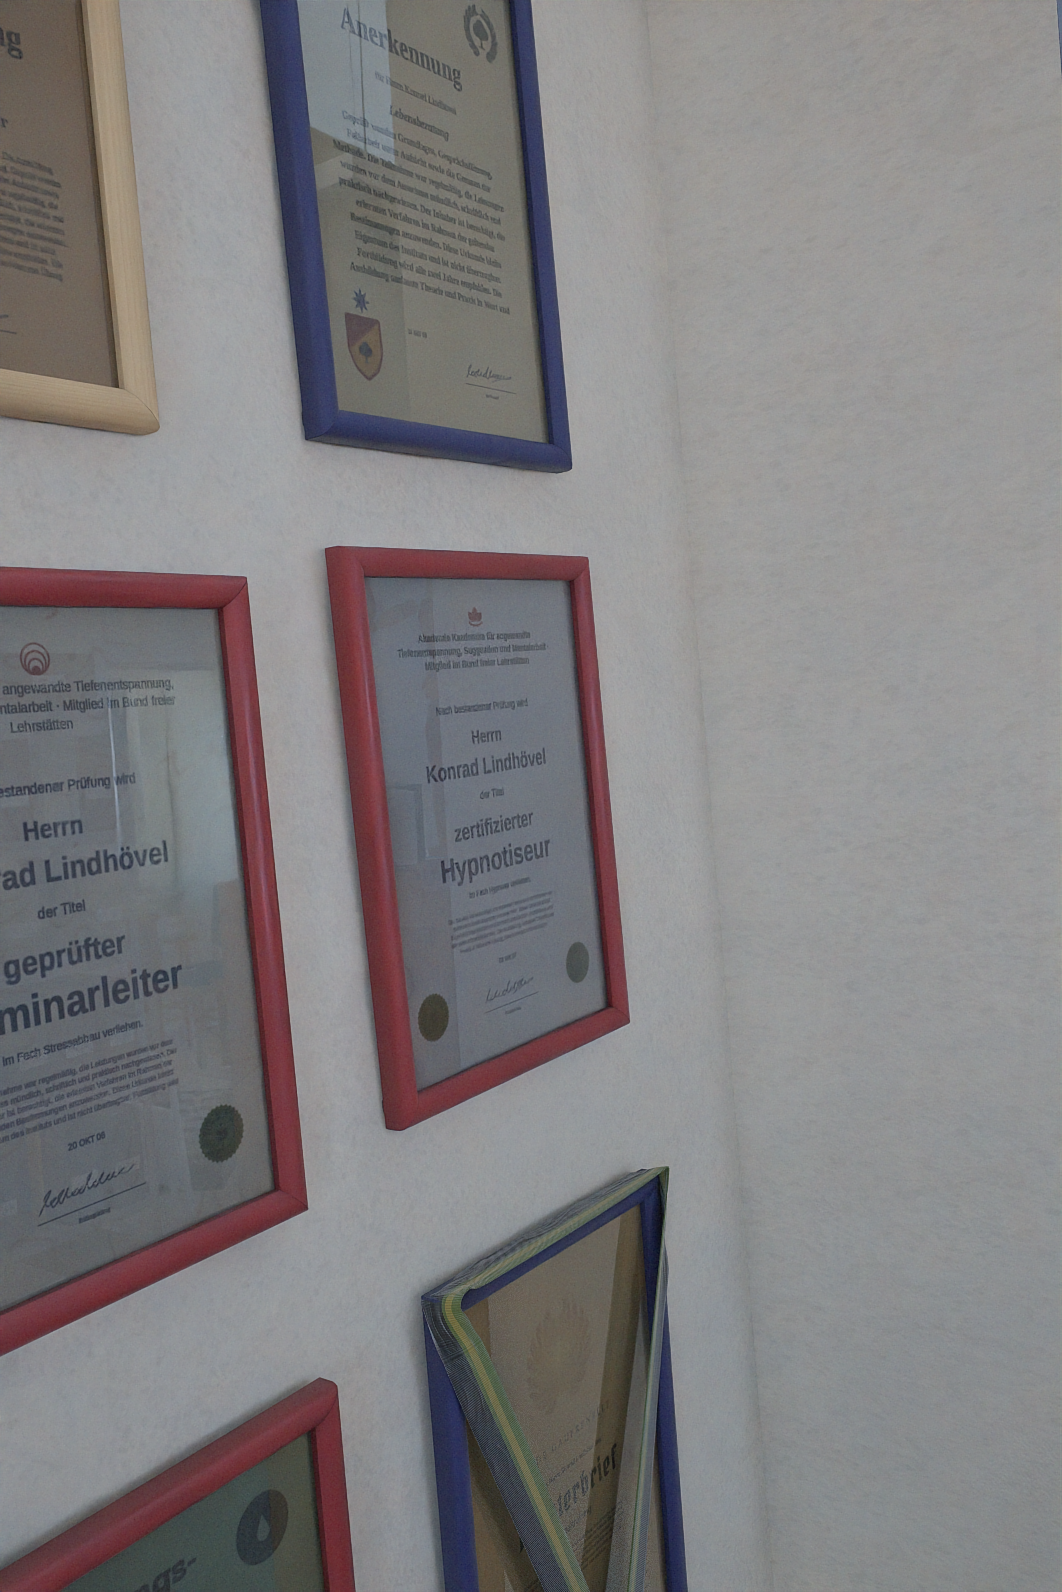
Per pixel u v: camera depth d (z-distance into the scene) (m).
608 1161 0.928
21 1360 0.570
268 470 0.706
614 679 0.962
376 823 0.729
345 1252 0.724
